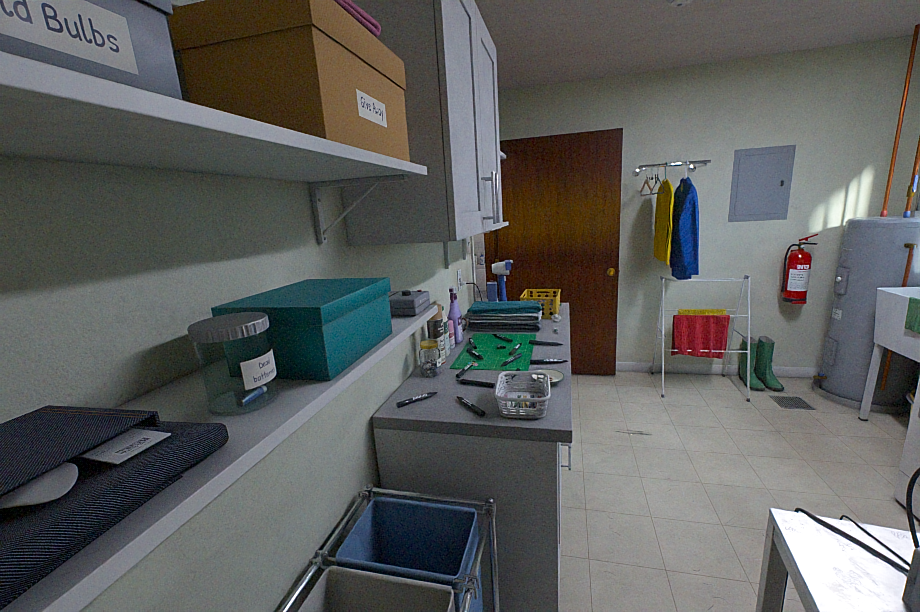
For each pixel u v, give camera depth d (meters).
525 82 3.172
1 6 0.245
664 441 2.571
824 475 2.176
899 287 2.582
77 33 0.283
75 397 0.498
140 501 0.334
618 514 1.995
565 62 2.782
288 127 0.584
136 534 0.310
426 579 0.865
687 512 1.981
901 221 2.512
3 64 0.234
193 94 0.607
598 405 3.080
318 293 0.649
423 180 1.022
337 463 1.067
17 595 0.256
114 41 0.307
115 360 0.542
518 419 1.153
